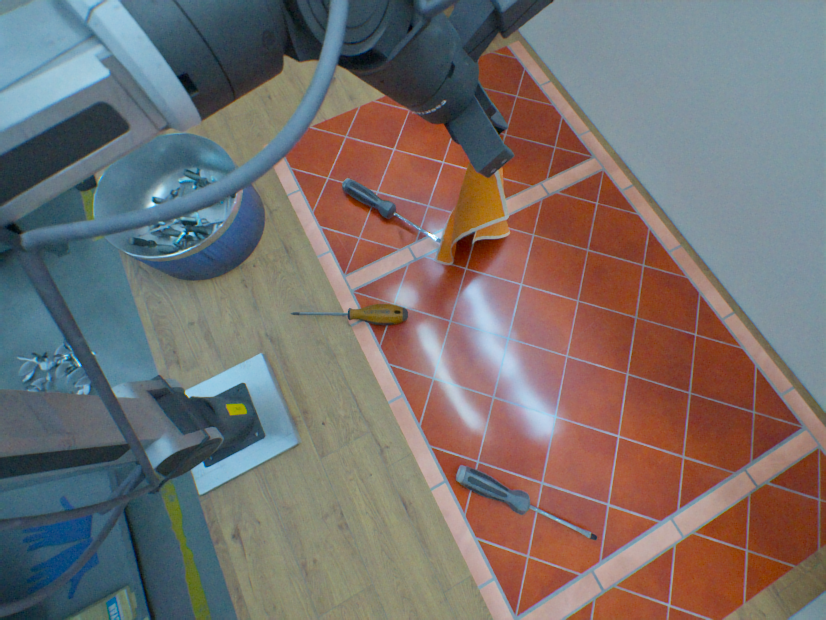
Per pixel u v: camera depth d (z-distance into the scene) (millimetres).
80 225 119
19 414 208
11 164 113
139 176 548
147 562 1212
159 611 1174
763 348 536
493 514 472
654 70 507
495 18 209
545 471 487
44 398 233
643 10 483
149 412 319
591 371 524
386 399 513
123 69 117
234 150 629
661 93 513
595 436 499
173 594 1187
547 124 645
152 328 541
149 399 334
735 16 400
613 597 447
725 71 432
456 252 576
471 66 231
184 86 133
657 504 476
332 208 597
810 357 494
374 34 163
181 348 533
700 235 559
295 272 567
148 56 116
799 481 485
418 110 240
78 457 243
